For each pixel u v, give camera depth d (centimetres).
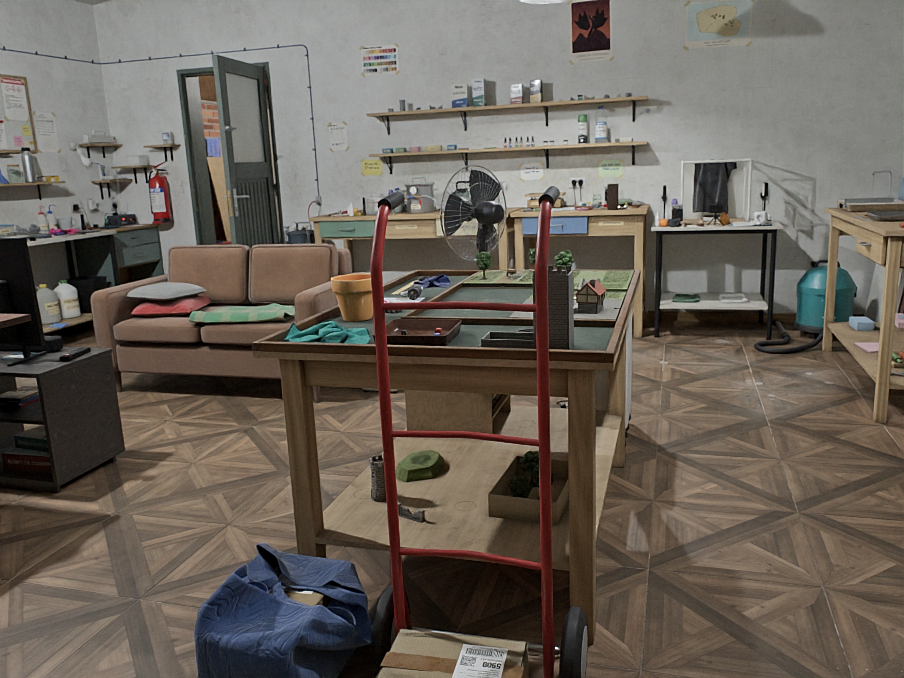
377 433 352.4
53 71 599.6
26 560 248.3
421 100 578.7
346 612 178.0
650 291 562.8
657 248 499.5
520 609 209.7
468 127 573.3
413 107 581.6
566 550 197.0
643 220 497.7
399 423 364.7
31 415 306.7
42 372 288.1
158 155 652.7
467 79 565.5
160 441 354.0
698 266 549.4
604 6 528.1
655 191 546.1
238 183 567.6
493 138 569.9
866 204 407.2
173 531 264.2
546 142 559.8
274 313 397.5
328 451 332.6
